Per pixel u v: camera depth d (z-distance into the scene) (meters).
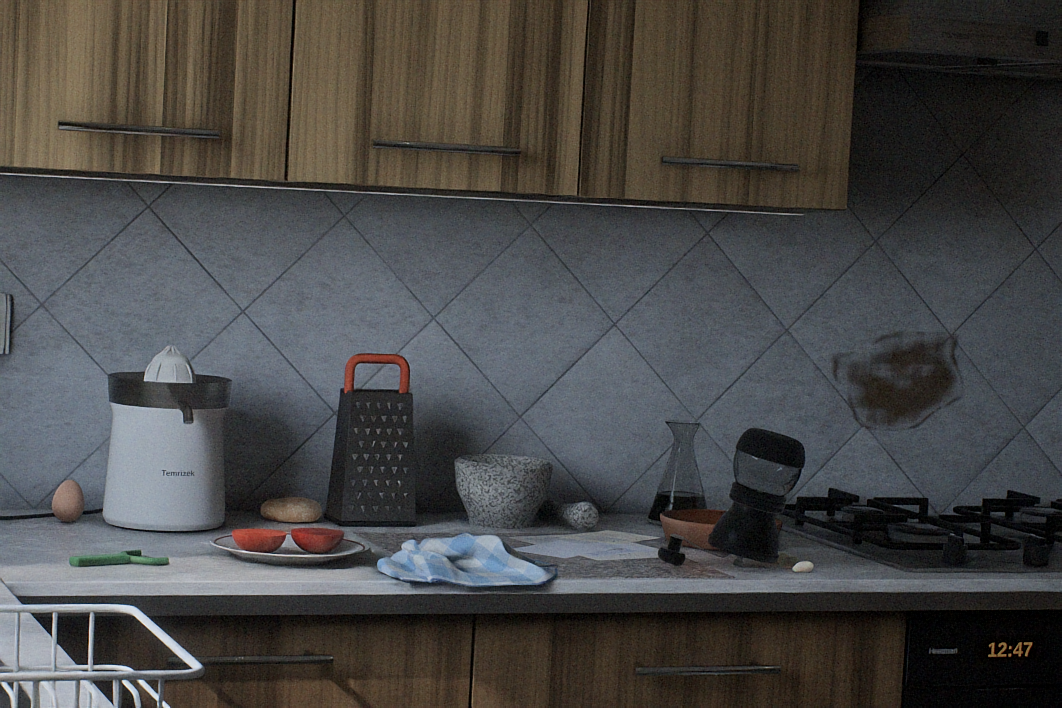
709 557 3.434
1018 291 4.048
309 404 3.670
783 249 3.903
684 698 3.268
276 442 3.658
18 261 3.513
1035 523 3.813
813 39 3.517
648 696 3.251
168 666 2.994
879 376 3.977
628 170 3.441
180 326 3.597
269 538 3.181
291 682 3.089
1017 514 4.081
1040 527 3.787
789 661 3.315
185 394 3.370
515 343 3.769
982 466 4.052
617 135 3.431
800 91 3.517
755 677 3.300
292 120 3.279
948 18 3.427
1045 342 4.072
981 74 3.982
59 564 3.079
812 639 3.323
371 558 3.262
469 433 3.756
